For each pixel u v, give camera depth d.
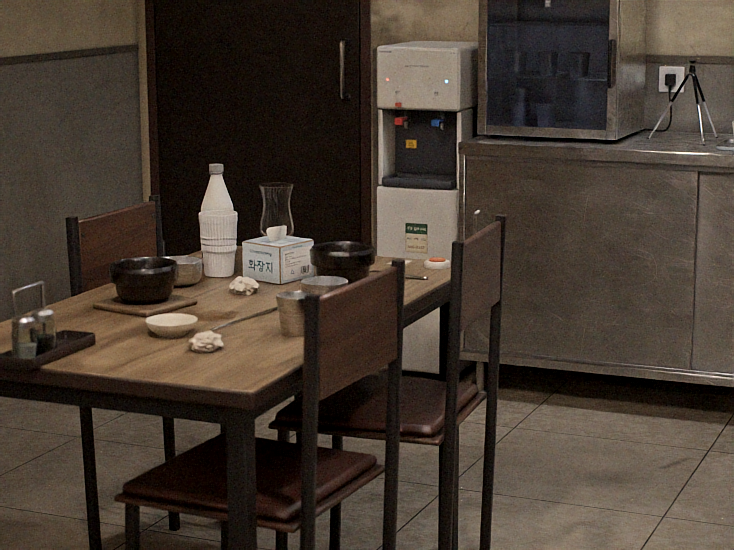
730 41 5.136
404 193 5.252
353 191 5.774
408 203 5.253
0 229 5.302
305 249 3.504
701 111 5.213
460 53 5.093
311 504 2.759
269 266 3.464
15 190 5.364
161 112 6.034
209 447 3.149
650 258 4.825
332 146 5.774
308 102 5.779
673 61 5.215
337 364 2.790
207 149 5.984
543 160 4.894
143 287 3.174
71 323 3.099
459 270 3.186
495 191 4.985
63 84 5.581
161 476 2.974
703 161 4.684
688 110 5.230
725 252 4.754
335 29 5.681
